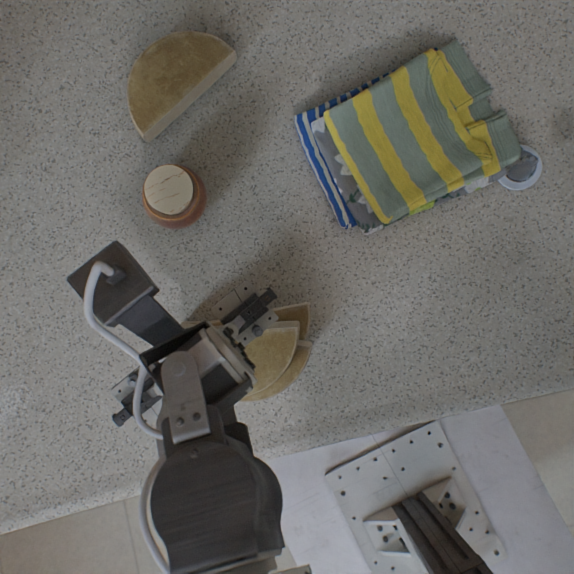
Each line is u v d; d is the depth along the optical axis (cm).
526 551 117.3
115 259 43.8
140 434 74.3
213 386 43.9
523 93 75.7
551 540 117.4
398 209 71.0
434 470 116.8
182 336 46.6
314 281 75.0
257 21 76.1
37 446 74.3
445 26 76.0
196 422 41.1
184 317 74.8
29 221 75.3
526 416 165.1
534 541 117.4
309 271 75.0
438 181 71.6
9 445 74.3
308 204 75.3
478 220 75.2
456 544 94.1
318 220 75.2
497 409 118.2
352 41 76.0
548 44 75.9
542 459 164.7
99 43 76.1
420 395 74.4
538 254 75.0
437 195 72.2
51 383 74.6
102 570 163.9
